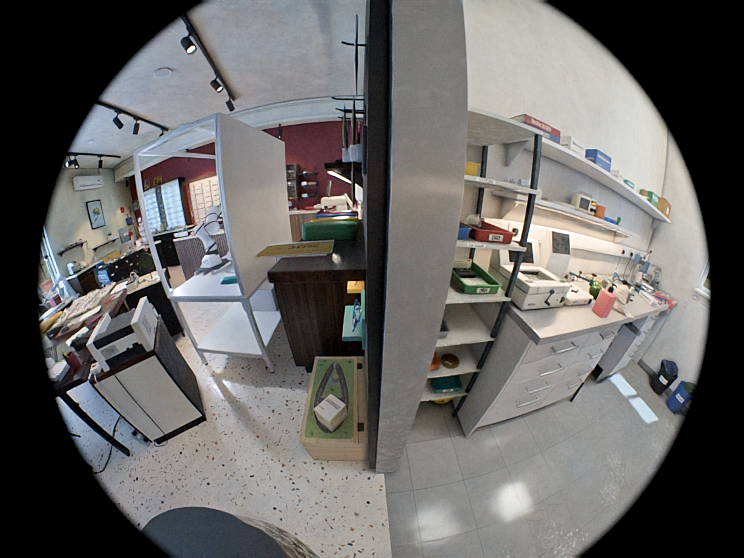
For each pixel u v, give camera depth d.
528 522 0.505
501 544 0.447
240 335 1.578
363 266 0.401
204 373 1.403
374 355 0.455
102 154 1.389
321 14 0.754
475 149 0.825
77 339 0.463
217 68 1.113
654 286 0.972
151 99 1.034
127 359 0.598
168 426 0.802
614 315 0.683
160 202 3.295
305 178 3.715
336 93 2.407
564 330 0.623
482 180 0.541
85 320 0.706
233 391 1.307
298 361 1.482
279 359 1.668
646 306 0.738
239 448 0.927
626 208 0.932
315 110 2.630
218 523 0.330
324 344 1.409
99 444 0.474
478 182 0.580
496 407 0.891
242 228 1.087
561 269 0.942
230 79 1.414
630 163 0.739
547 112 0.684
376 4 0.135
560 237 0.884
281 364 1.619
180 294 1.143
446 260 0.322
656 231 0.979
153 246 0.950
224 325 1.680
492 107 0.710
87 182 1.430
